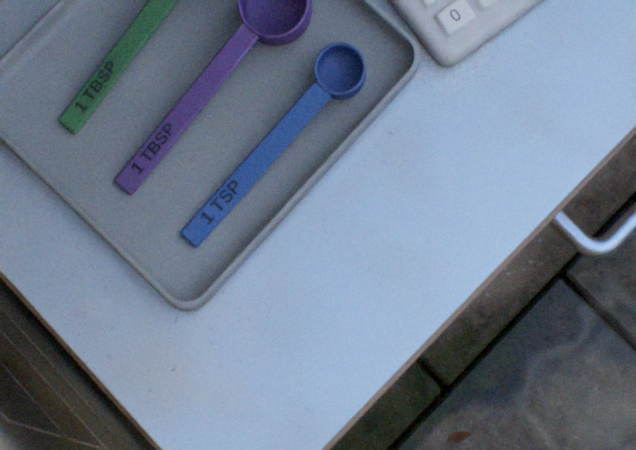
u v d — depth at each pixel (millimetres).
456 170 577
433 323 561
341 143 565
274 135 566
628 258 1469
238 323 560
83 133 575
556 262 1467
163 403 552
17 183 574
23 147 572
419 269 566
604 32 593
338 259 567
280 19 584
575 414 1428
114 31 587
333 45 570
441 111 584
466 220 572
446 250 568
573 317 1453
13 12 592
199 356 556
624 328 1451
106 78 573
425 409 1444
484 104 585
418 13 580
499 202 574
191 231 562
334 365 556
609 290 1460
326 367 556
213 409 551
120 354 556
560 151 580
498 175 577
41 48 584
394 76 583
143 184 570
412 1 581
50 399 861
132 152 573
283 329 559
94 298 562
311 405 552
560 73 588
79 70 582
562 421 1426
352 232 570
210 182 571
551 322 1451
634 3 597
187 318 560
